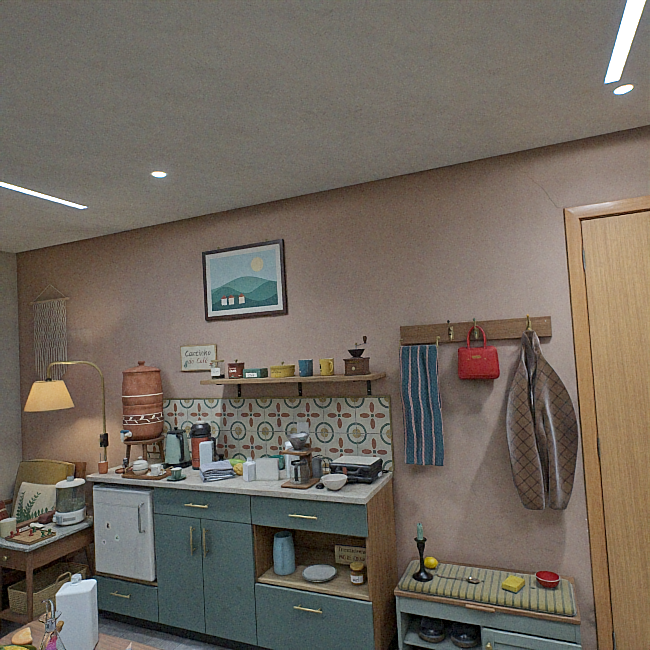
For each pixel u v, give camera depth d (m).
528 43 1.487
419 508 2.543
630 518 2.158
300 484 2.388
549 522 2.289
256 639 2.401
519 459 2.222
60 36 1.337
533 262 2.336
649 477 2.132
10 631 2.823
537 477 2.180
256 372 2.724
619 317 2.188
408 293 2.586
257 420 2.946
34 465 3.493
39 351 3.780
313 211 2.825
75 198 2.659
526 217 2.353
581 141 2.260
